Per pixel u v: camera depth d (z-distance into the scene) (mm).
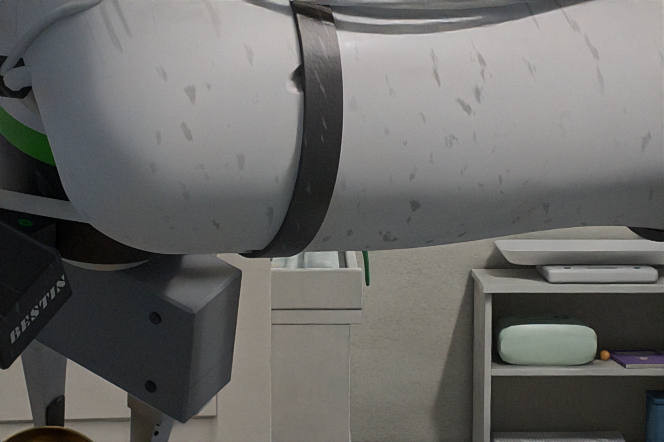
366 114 527
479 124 545
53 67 535
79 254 697
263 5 522
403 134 534
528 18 565
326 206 534
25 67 567
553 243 4661
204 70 506
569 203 582
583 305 4687
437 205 553
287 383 2370
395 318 4710
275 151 518
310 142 519
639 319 4693
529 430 4724
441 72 538
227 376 779
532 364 4447
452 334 4717
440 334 4717
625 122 574
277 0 526
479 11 556
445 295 4705
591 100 566
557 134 561
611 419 4723
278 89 515
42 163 673
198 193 516
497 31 554
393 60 532
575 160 569
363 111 527
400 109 532
